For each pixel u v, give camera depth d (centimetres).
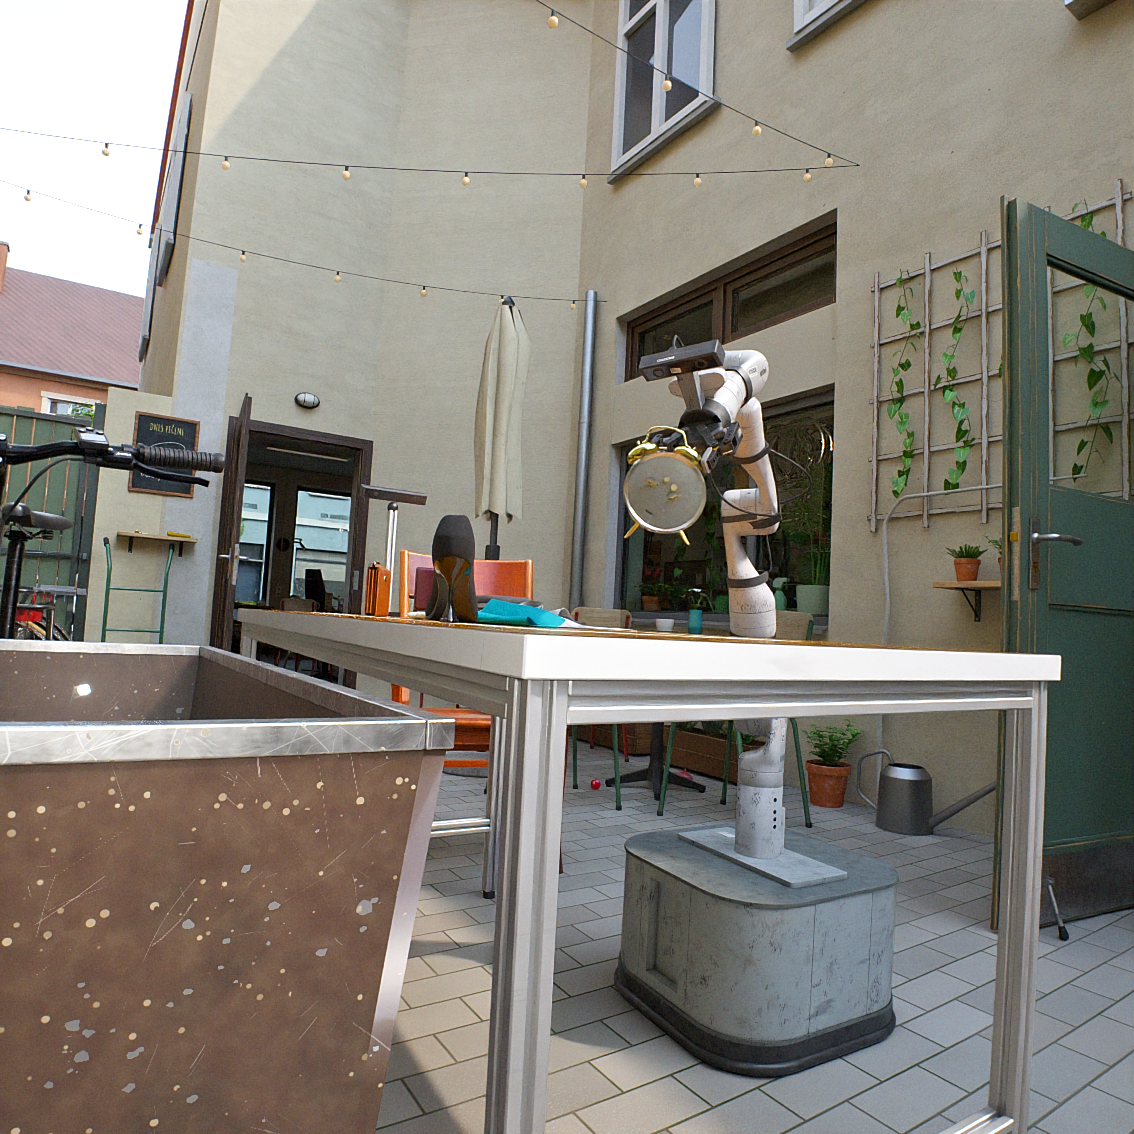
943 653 74.2
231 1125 33.1
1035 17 296.4
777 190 413.1
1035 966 84.3
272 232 565.5
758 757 150.6
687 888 136.6
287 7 573.6
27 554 476.8
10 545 155.1
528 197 595.6
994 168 308.6
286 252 571.2
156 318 834.7
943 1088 122.7
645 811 308.7
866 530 349.6
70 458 106.5
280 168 569.5
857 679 67.3
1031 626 196.6
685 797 338.2
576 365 574.4
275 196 567.1
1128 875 210.8
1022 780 85.2
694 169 474.9
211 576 537.1
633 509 102.3
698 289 478.4
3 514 149.8
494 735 204.5
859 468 355.5
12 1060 28.3
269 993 33.8
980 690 79.2
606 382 538.7
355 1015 36.1
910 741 322.2
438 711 249.7
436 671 66.0
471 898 201.7
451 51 620.3
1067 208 282.7
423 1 629.8
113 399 504.6
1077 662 206.3
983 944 184.5
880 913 138.1
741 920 127.7
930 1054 133.3
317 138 585.7
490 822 202.7
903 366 338.1
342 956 35.6
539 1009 50.8
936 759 311.5
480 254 600.0
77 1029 29.5
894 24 354.8
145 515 514.2
